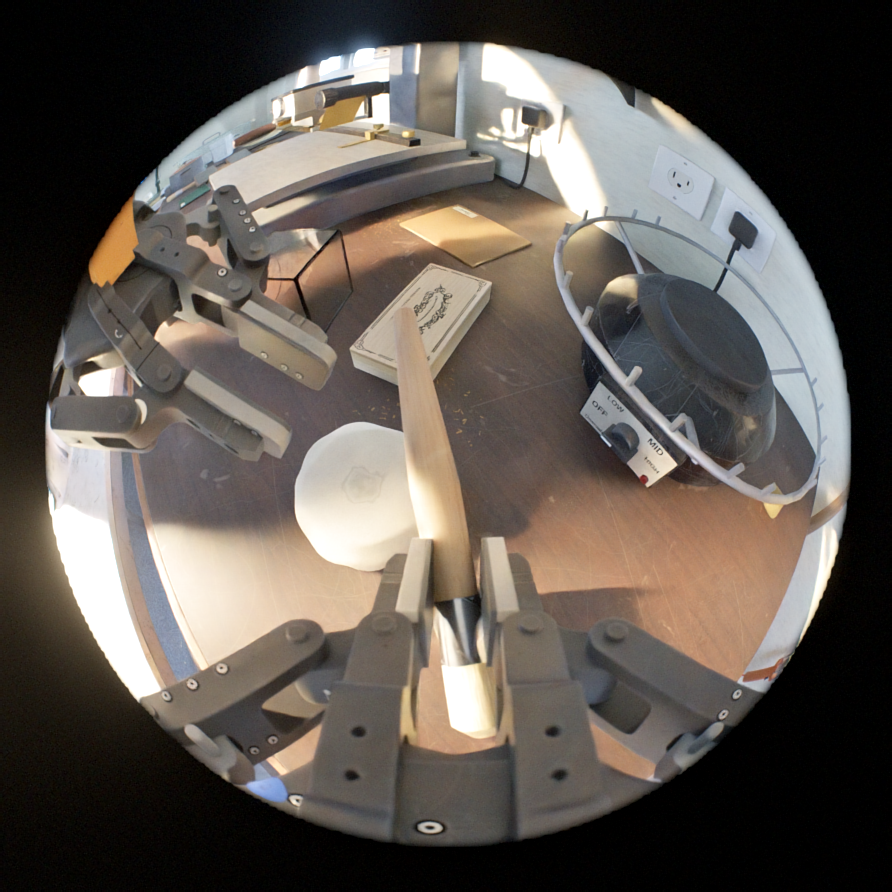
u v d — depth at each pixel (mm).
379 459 220
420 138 357
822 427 239
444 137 361
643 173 299
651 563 216
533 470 247
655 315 212
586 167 364
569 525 230
